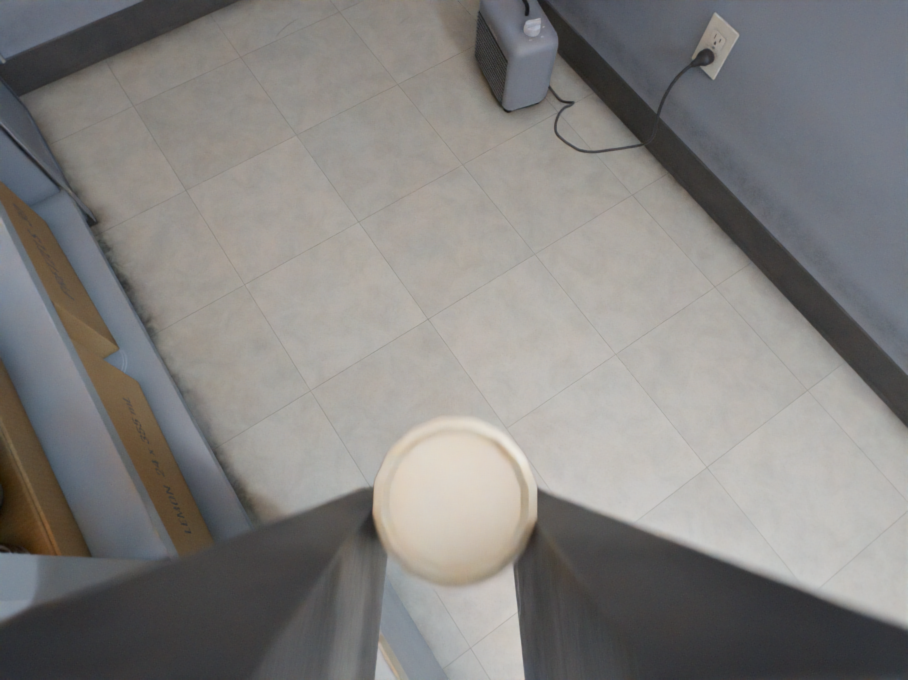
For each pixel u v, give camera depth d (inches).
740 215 56.49
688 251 58.32
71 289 45.75
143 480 36.92
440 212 58.95
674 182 61.02
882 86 39.90
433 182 60.12
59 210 52.37
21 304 30.75
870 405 53.51
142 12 62.66
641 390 53.33
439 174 60.47
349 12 67.50
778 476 51.08
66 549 24.74
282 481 49.66
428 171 60.55
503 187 60.17
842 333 53.65
